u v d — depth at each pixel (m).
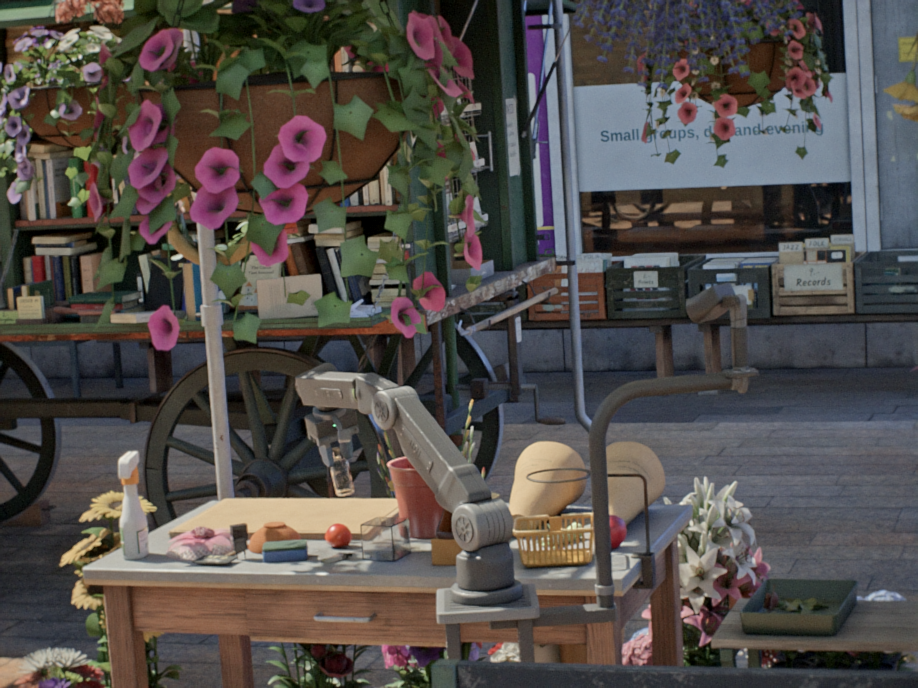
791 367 12.385
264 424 7.653
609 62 16.416
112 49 2.196
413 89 2.113
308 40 2.167
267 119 2.100
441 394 7.511
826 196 12.545
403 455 7.334
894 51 12.178
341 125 2.076
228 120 2.066
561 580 4.273
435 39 2.202
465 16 8.161
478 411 8.026
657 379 3.969
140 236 2.117
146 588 4.619
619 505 4.603
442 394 7.510
